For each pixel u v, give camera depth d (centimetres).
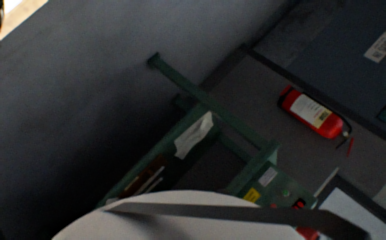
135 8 143.1
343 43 228.6
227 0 188.6
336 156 182.6
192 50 193.4
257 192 134.4
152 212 5.7
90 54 140.4
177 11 163.7
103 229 6.2
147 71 175.0
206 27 189.6
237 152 185.3
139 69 169.3
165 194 7.4
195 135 167.9
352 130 187.1
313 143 188.8
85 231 6.4
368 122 187.2
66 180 180.8
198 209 5.2
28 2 26.4
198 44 194.1
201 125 164.6
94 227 6.4
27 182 159.4
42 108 139.1
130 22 145.8
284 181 134.0
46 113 142.3
